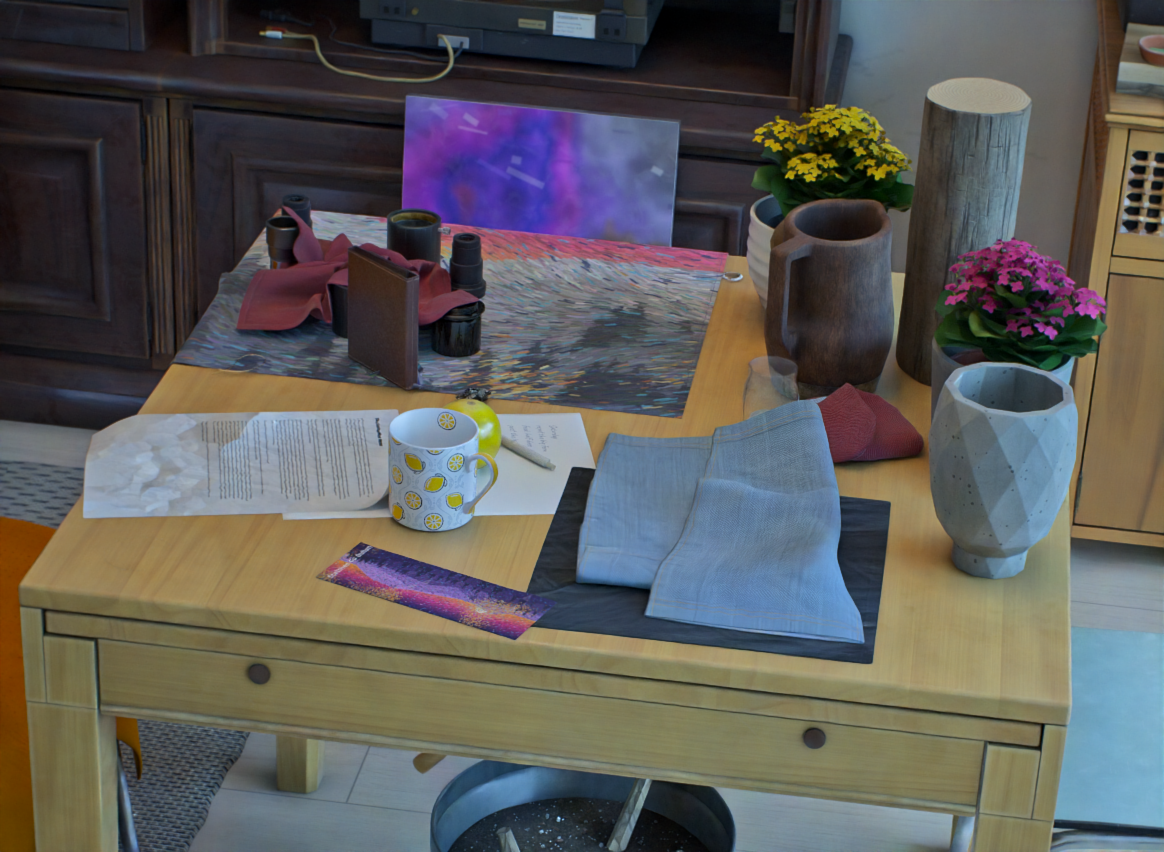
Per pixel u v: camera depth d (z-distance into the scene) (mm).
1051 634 2346
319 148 4022
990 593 2404
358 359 2737
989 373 2420
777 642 2303
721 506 2470
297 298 2821
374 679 2320
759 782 2320
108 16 4038
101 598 2310
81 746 2384
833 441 2618
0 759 2669
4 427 4256
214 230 4104
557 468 2566
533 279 2961
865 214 2729
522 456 2584
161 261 4151
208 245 4117
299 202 2943
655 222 3952
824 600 2335
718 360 2806
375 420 2631
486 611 2320
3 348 4259
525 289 2936
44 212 4122
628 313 2895
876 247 2658
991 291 2519
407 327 2661
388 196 4052
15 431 4247
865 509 2530
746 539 2437
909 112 4411
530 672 2295
